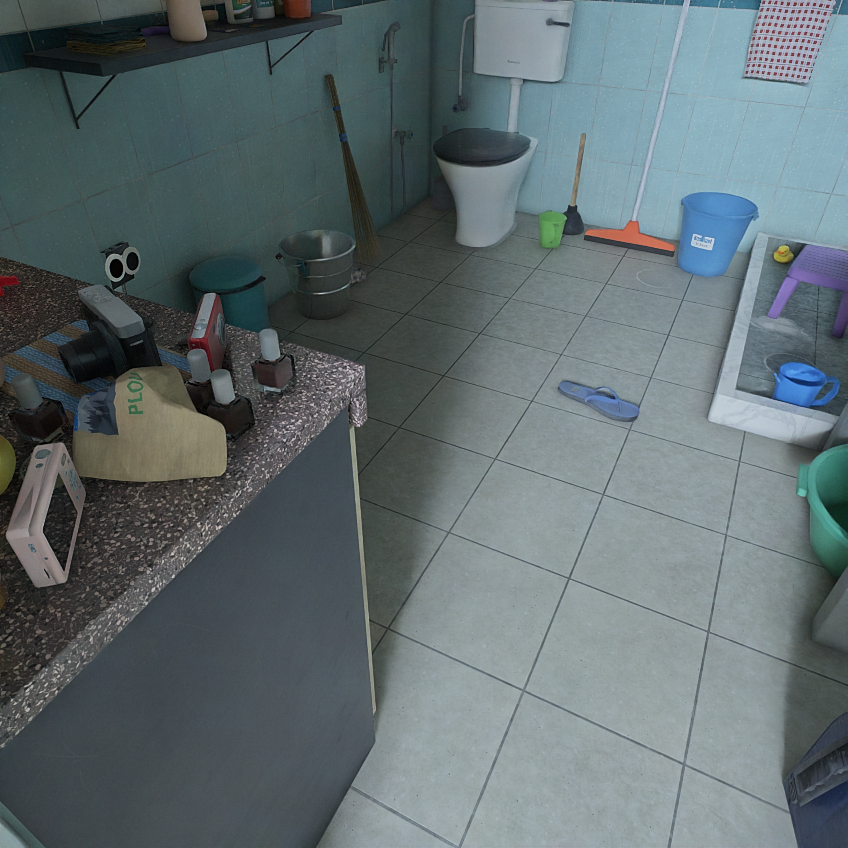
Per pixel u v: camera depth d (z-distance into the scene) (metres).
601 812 1.072
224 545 0.557
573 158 2.961
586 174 2.974
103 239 1.718
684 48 2.536
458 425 1.878
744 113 2.564
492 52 2.744
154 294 1.928
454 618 1.365
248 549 0.593
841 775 0.866
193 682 0.575
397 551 1.507
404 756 1.141
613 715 1.202
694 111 2.639
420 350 2.198
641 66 2.636
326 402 0.634
